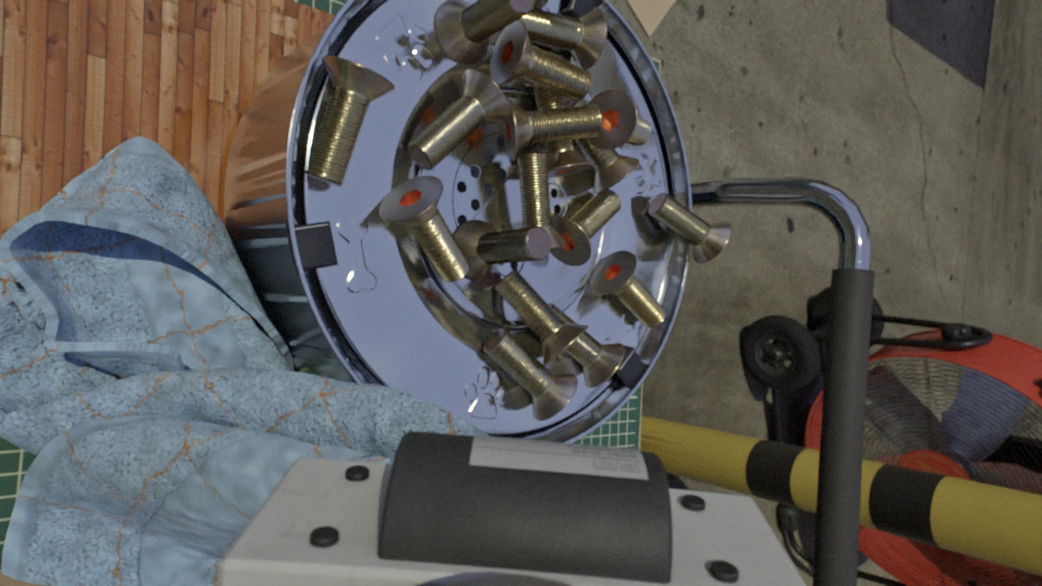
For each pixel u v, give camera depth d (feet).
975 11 9.643
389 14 1.105
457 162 1.205
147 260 1.130
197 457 0.942
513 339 1.202
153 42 1.215
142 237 1.045
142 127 1.205
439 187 1.058
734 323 6.702
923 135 8.913
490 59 1.219
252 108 1.242
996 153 10.231
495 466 0.536
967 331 5.872
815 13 7.382
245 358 1.162
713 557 0.551
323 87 1.044
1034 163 11.066
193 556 1.224
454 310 1.204
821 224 7.585
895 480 3.950
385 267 1.100
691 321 6.315
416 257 1.154
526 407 1.285
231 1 1.289
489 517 0.514
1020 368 5.647
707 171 6.404
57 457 1.036
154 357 1.049
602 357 1.298
